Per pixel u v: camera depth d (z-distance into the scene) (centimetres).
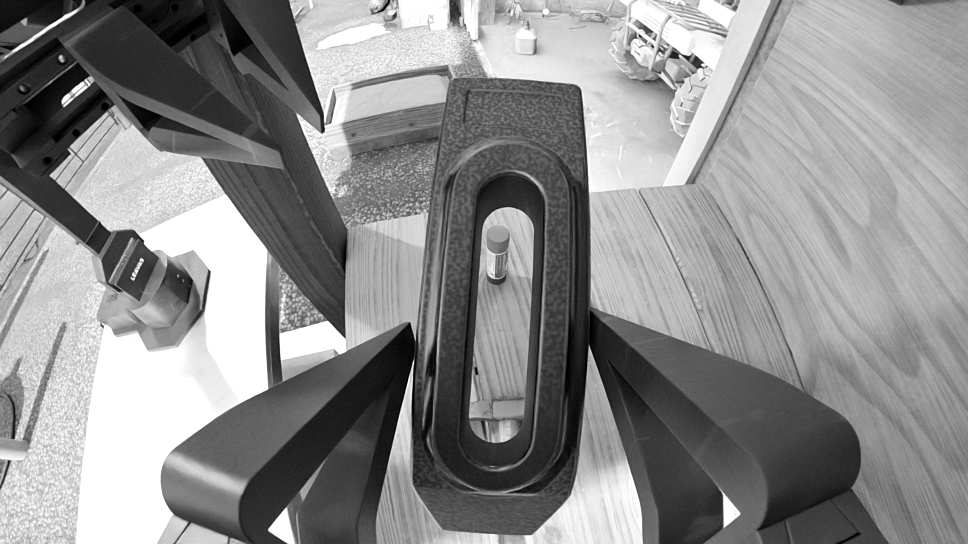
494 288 46.4
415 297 45.9
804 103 30.2
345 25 317.3
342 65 252.4
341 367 7.3
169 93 5.9
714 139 56.1
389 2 359.2
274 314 51.0
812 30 24.8
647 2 157.5
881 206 22.8
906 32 15.0
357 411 6.8
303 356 100.3
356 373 7.0
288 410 5.3
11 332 116.4
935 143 15.6
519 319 44.2
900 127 18.6
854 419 27.0
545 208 9.6
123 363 40.5
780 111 34.7
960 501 13.1
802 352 37.4
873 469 23.0
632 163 181.7
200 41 17.4
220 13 7.9
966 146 13.1
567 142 10.3
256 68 9.3
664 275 47.5
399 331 9.6
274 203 34.9
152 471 32.0
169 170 194.4
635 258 49.0
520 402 36.3
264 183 32.1
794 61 29.2
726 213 52.9
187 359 42.3
